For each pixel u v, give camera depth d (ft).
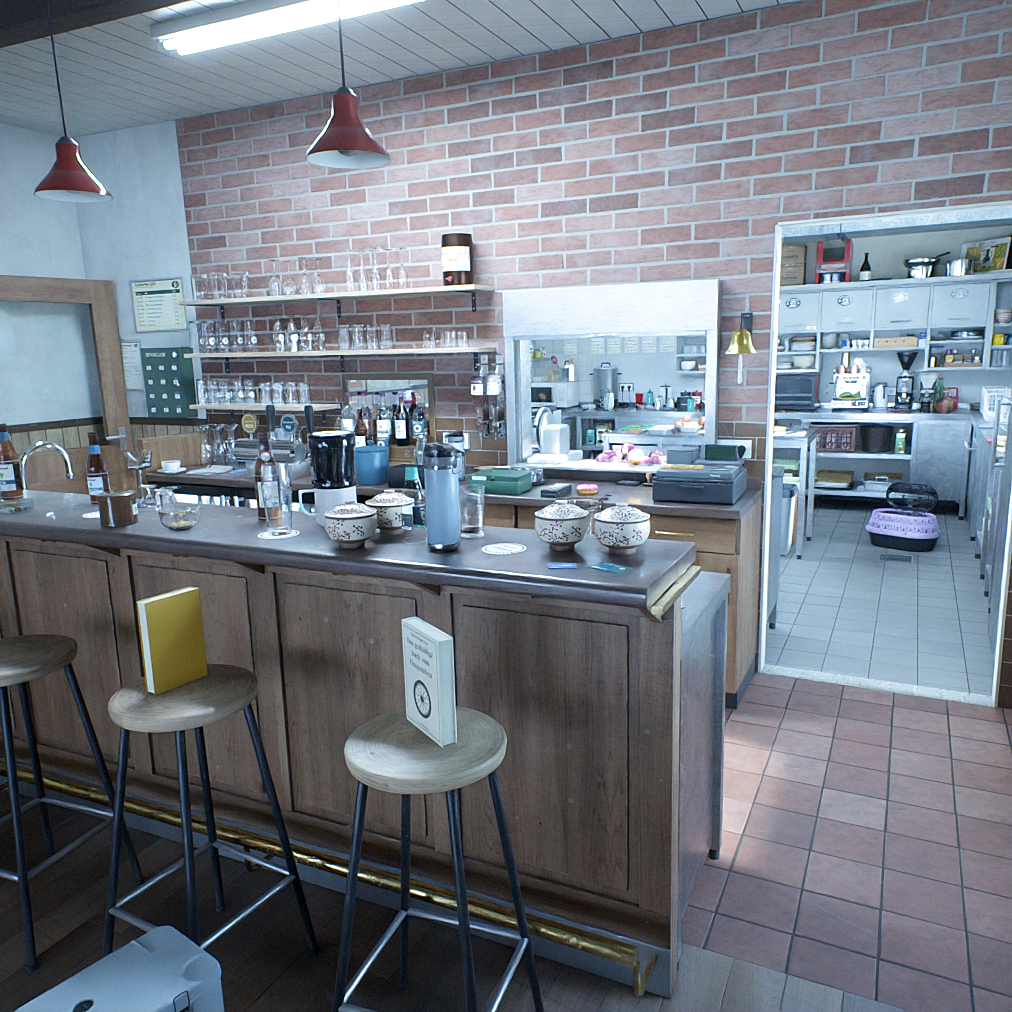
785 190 11.725
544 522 6.359
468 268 13.565
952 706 11.872
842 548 20.718
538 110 13.032
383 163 6.747
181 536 7.330
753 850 8.657
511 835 7.175
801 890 8.036
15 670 7.186
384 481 13.934
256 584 7.887
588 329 13.079
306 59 12.908
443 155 13.861
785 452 27.273
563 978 6.994
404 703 7.411
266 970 7.186
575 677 6.609
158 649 6.550
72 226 17.644
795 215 11.730
